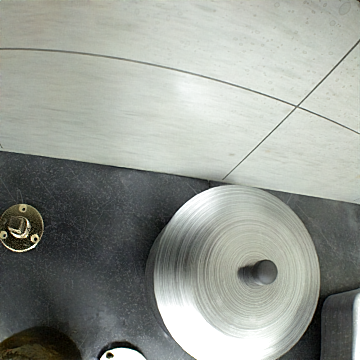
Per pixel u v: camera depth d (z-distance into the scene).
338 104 0.186
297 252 0.239
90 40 0.141
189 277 0.198
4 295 0.198
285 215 0.257
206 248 0.213
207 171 0.314
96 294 0.231
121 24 0.131
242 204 0.245
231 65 0.162
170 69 0.168
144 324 0.231
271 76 0.168
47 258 0.230
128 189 0.290
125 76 0.173
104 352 0.198
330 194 0.378
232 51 0.150
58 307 0.213
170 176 0.314
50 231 0.243
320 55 0.142
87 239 0.252
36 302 0.207
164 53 0.154
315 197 0.378
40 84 0.174
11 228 0.205
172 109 0.209
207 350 0.177
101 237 0.258
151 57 0.157
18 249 0.212
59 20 0.123
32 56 0.147
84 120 0.221
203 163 0.295
